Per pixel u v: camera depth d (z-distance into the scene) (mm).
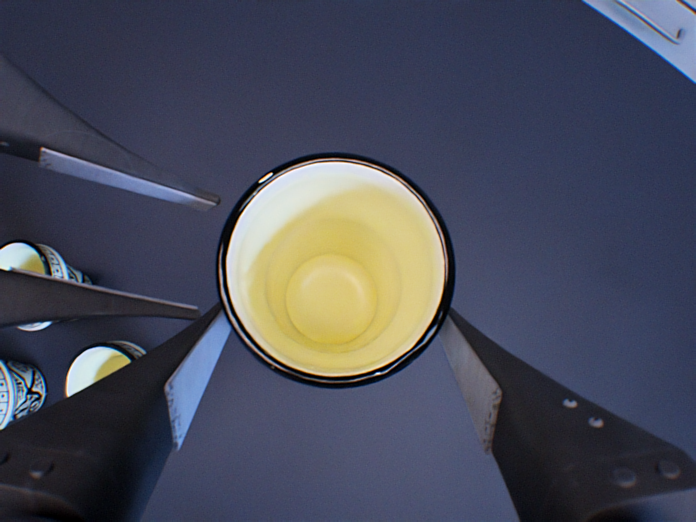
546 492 77
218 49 541
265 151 519
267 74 537
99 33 541
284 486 455
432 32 558
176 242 496
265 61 540
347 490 457
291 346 180
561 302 502
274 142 521
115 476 76
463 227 512
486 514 456
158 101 525
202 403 466
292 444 463
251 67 538
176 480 450
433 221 158
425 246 172
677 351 497
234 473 455
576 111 547
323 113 530
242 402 469
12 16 545
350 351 191
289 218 191
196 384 128
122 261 489
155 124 520
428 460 465
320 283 262
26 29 541
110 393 96
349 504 454
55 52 535
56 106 135
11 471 65
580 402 97
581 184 529
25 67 530
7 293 121
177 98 527
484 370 118
